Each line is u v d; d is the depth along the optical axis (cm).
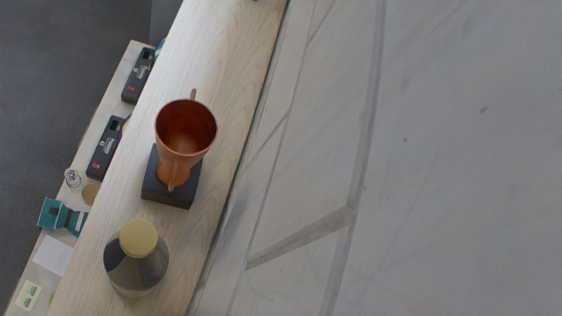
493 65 10.0
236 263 41.9
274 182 37.9
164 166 61.5
